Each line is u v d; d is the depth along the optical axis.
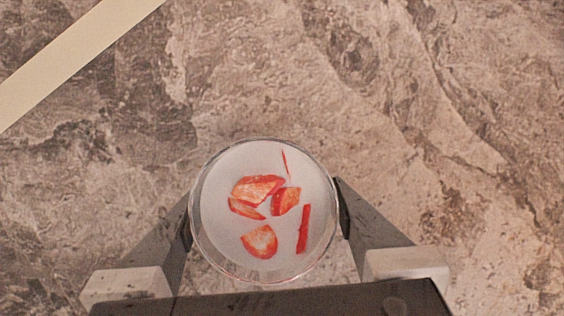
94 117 0.255
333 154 0.247
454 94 0.240
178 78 0.250
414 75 0.241
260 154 0.141
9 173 0.261
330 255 0.251
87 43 0.252
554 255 0.243
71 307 0.265
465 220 0.245
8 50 0.256
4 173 0.261
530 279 0.245
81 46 0.252
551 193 0.240
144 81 0.252
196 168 0.253
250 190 0.137
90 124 0.256
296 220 0.142
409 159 0.244
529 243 0.243
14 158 0.260
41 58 0.254
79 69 0.253
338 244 0.251
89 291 0.094
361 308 0.075
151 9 0.248
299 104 0.246
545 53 0.235
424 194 0.245
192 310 0.079
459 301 0.248
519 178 0.241
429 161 0.244
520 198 0.242
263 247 0.139
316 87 0.245
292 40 0.244
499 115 0.239
